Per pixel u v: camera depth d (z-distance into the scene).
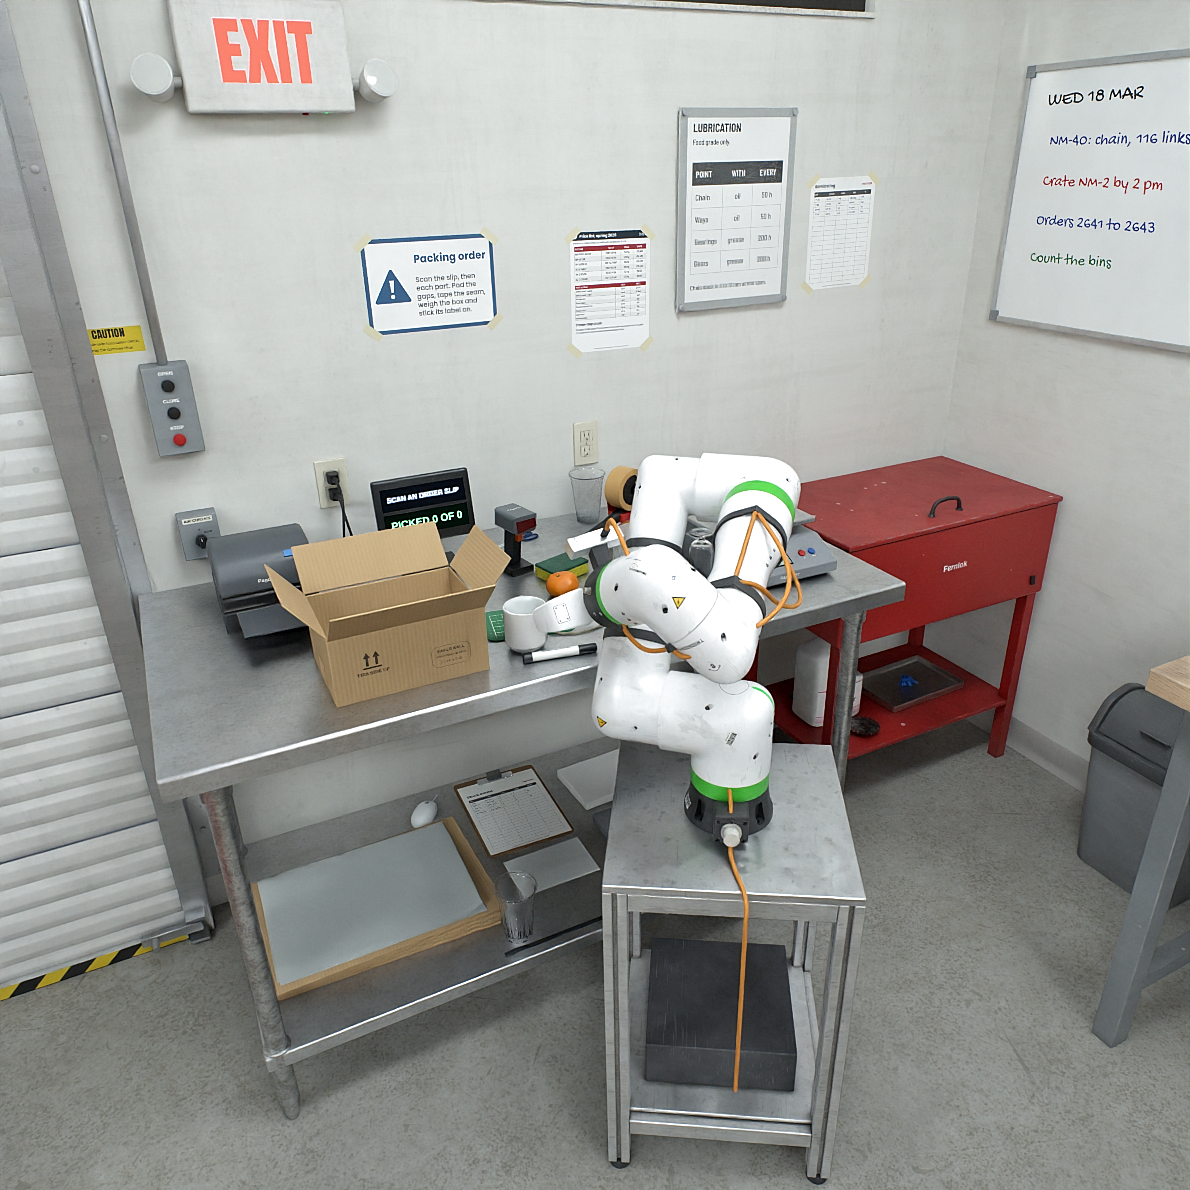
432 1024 2.063
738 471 1.603
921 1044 1.991
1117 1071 1.924
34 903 2.110
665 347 2.390
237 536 1.891
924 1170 1.745
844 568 2.076
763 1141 1.690
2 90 1.607
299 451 2.072
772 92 2.260
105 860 2.152
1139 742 2.262
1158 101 2.158
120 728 2.059
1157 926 1.841
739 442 2.609
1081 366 2.487
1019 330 2.638
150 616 1.925
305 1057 1.799
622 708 1.543
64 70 1.640
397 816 2.410
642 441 2.465
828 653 2.638
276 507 2.095
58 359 1.723
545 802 2.443
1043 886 2.410
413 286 2.048
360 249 1.970
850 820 2.664
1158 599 2.427
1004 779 2.822
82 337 1.798
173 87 1.678
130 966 2.230
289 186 1.867
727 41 2.161
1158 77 2.147
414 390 2.137
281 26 1.718
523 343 2.213
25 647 1.917
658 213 2.244
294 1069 1.967
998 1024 2.033
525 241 2.124
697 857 1.518
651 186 2.210
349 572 1.738
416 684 1.640
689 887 1.456
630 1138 1.765
